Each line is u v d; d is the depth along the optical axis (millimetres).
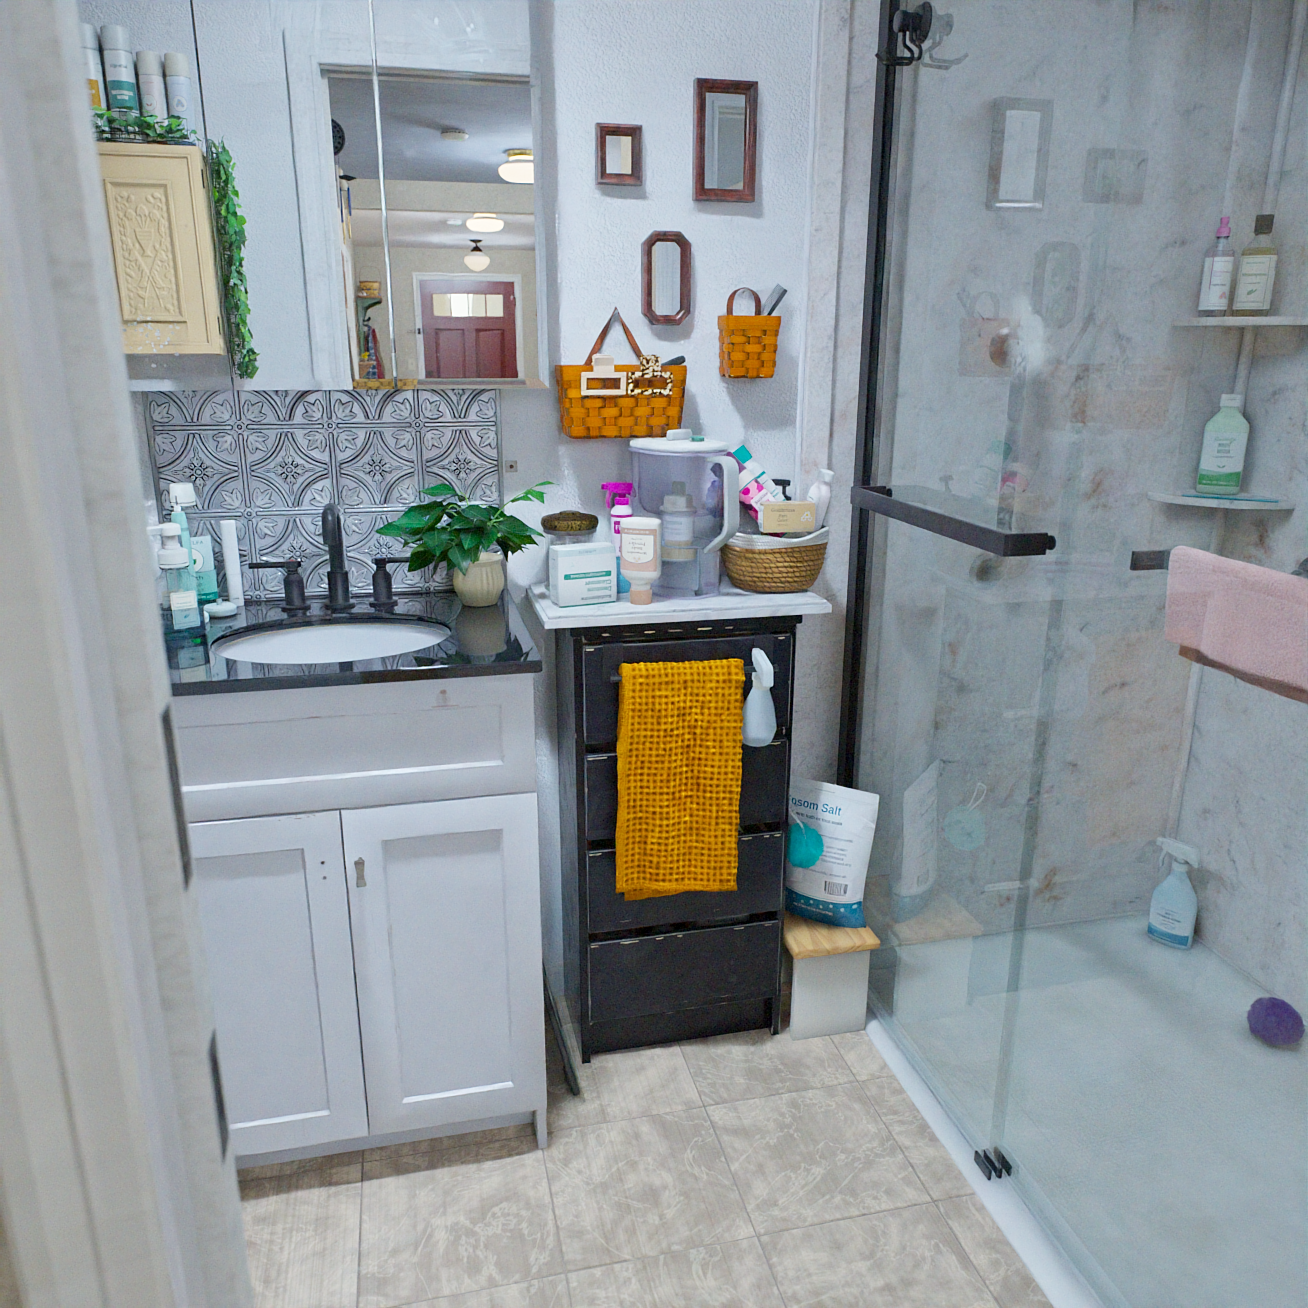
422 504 1867
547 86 1818
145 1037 521
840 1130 1921
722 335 1985
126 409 500
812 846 2069
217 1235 609
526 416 1966
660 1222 1718
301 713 1537
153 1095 530
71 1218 525
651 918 2026
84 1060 505
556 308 1924
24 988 486
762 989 2132
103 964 495
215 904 1595
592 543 1881
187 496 1817
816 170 1942
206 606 1828
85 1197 524
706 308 1986
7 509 431
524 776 1645
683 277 1944
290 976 1656
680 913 2038
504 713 1609
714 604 1883
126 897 504
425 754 1605
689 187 1918
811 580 1974
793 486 2125
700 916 2050
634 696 1827
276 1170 1824
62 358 461
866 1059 2112
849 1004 2172
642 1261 1645
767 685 1844
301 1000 1672
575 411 1885
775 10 1868
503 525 1851
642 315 1963
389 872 1646
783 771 2002
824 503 1949
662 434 1985
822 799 2140
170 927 551
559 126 1840
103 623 502
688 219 1934
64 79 438
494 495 1988
